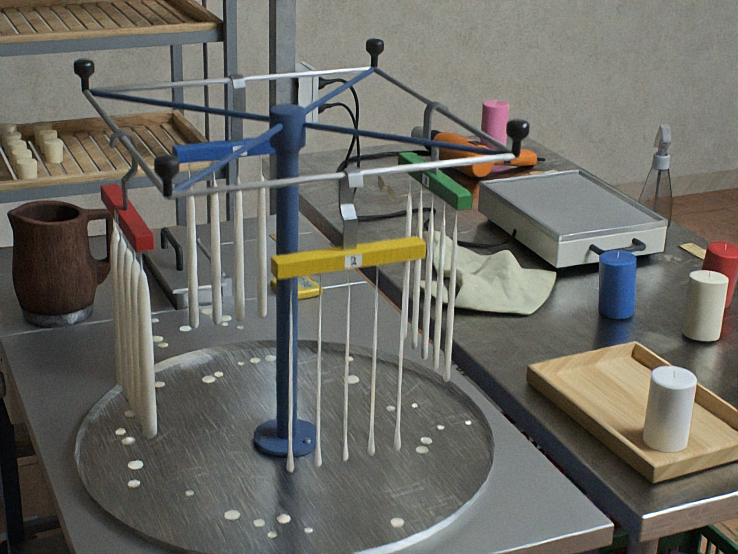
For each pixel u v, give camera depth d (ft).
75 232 6.348
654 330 6.670
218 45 13.070
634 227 7.398
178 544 4.811
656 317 6.818
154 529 4.894
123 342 5.125
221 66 13.172
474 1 14.070
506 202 7.724
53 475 5.235
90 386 5.932
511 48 14.496
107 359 6.184
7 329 6.448
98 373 6.051
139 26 7.629
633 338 6.575
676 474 5.347
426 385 6.021
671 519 5.163
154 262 6.980
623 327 6.692
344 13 13.498
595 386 6.030
